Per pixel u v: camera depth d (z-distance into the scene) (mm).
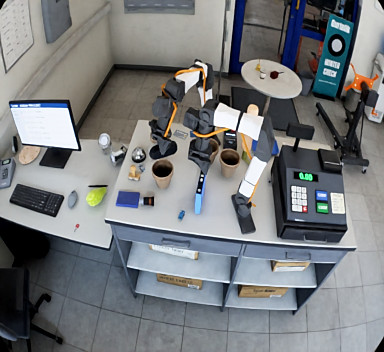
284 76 2517
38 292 1809
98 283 1931
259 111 3396
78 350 1577
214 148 1430
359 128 3358
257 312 1837
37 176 1577
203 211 1256
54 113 1392
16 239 1896
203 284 1875
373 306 1755
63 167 1621
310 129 1150
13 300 1263
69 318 1722
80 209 1439
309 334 1698
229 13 3285
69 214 1413
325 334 1679
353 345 1568
